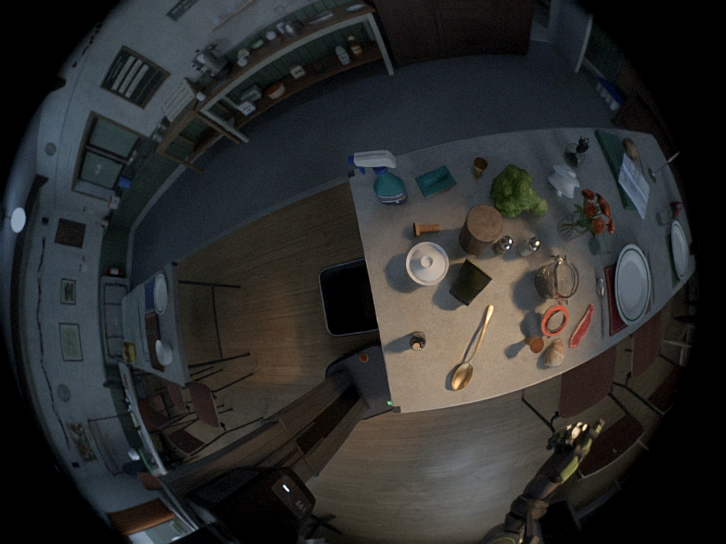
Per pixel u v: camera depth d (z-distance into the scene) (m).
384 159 0.407
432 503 0.954
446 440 1.056
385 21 0.955
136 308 1.346
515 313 0.461
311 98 1.807
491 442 0.935
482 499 0.809
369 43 1.379
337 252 1.485
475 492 0.857
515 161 0.488
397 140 1.420
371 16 0.872
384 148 1.450
